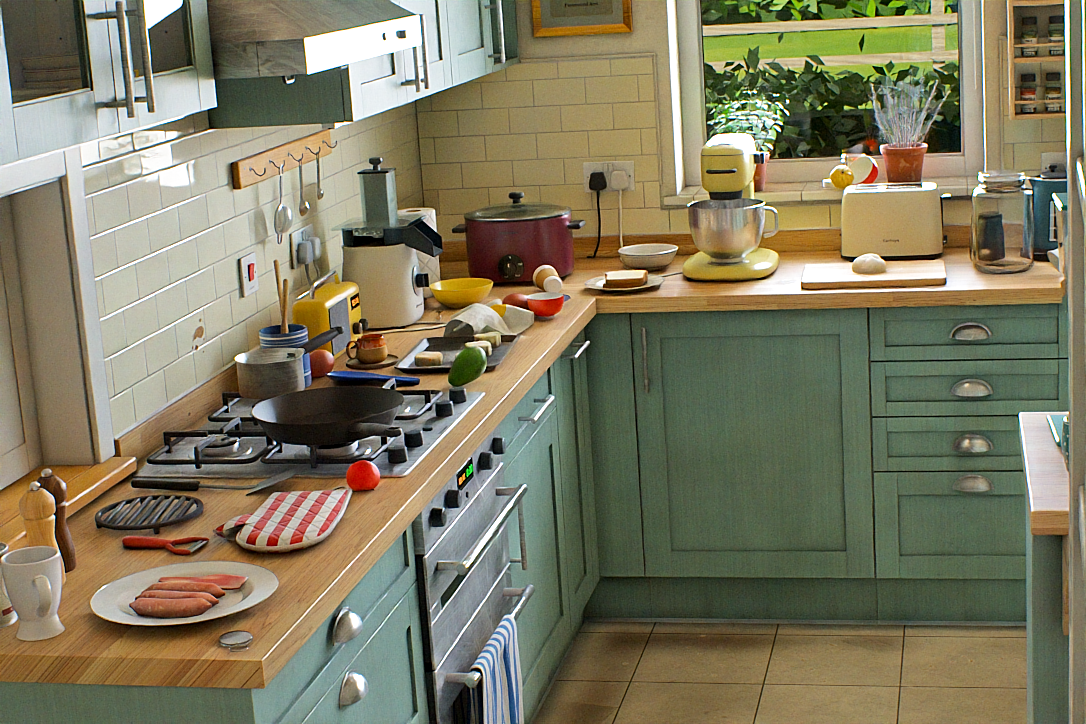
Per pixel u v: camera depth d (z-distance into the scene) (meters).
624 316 4.846
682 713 4.486
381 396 3.563
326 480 3.328
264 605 2.711
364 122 4.958
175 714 2.549
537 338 4.379
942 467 4.764
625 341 4.861
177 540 3.012
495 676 3.551
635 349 4.860
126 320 3.526
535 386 4.328
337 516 3.050
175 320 3.747
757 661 4.770
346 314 4.289
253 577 2.780
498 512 3.673
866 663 4.708
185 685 2.533
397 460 3.378
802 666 4.718
